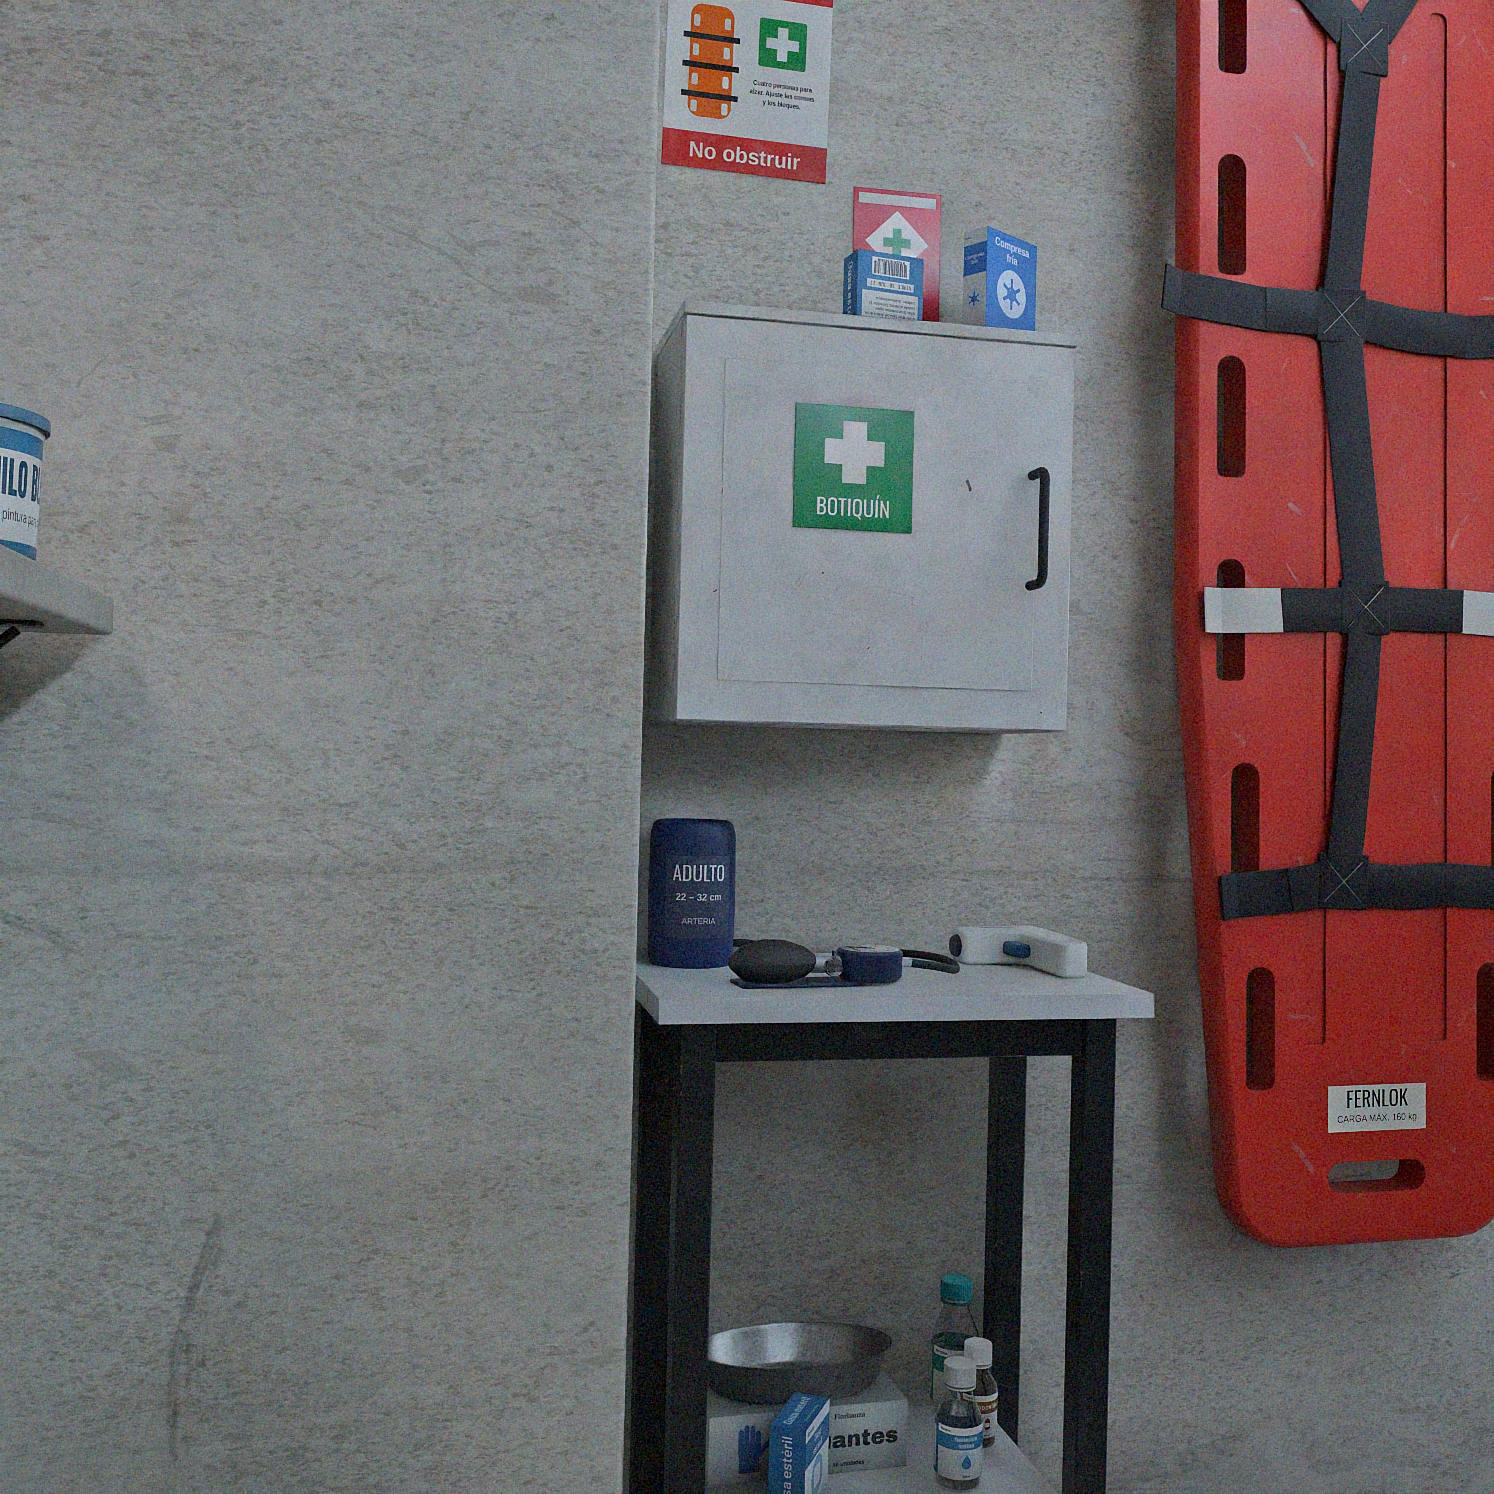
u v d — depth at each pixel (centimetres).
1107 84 168.0
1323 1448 173.0
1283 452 162.1
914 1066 162.8
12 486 97.7
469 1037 123.3
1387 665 164.3
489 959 123.7
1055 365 149.0
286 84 120.5
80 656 117.1
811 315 143.7
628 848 126.1
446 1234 122.8
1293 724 161.7
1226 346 160.8
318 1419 120.7
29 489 99.3
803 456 143.3
